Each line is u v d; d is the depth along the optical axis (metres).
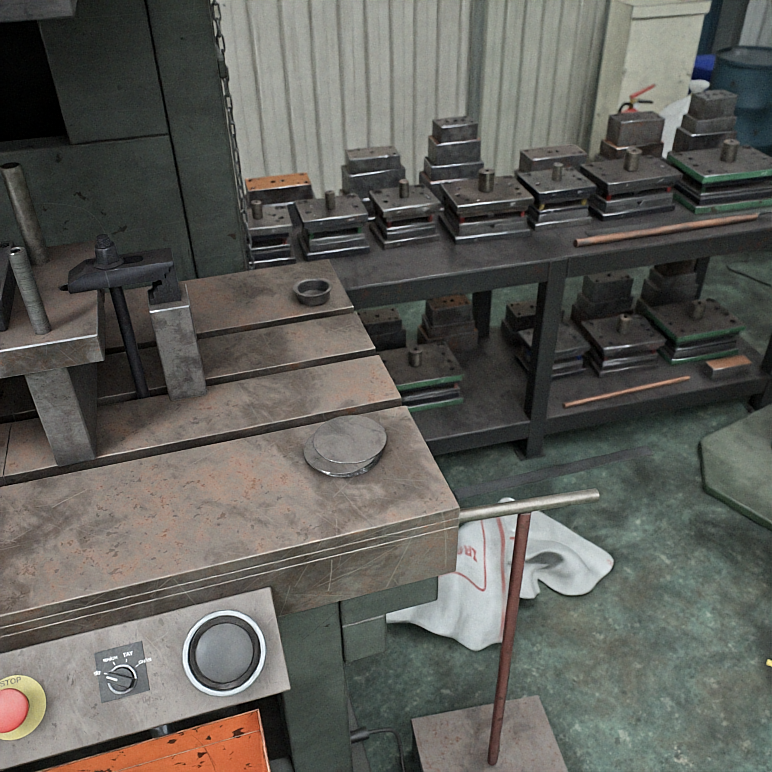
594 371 2.326
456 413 2.180
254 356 1.097
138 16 1.088
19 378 1.063
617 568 1.906
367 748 1.546
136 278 0.911
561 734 1.562
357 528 0.824
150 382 1.050
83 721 0.761
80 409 0.879
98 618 0.782
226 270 1.352
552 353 2.021
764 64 3.623
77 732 0.757
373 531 0.828
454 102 3.347
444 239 1.938
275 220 1.798
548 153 2.144
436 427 2.131
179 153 1.213
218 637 0.780
